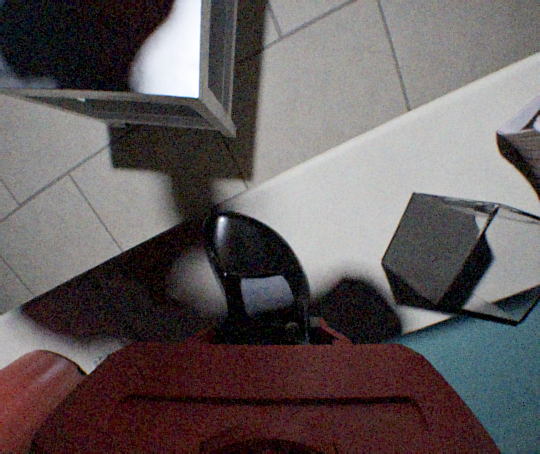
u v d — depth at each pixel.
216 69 0.459
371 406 0.085
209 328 0.153
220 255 0.166
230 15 0.435
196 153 0.661
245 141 0.644
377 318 0.222
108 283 0.220
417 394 0.087
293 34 0.550
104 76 0.291
